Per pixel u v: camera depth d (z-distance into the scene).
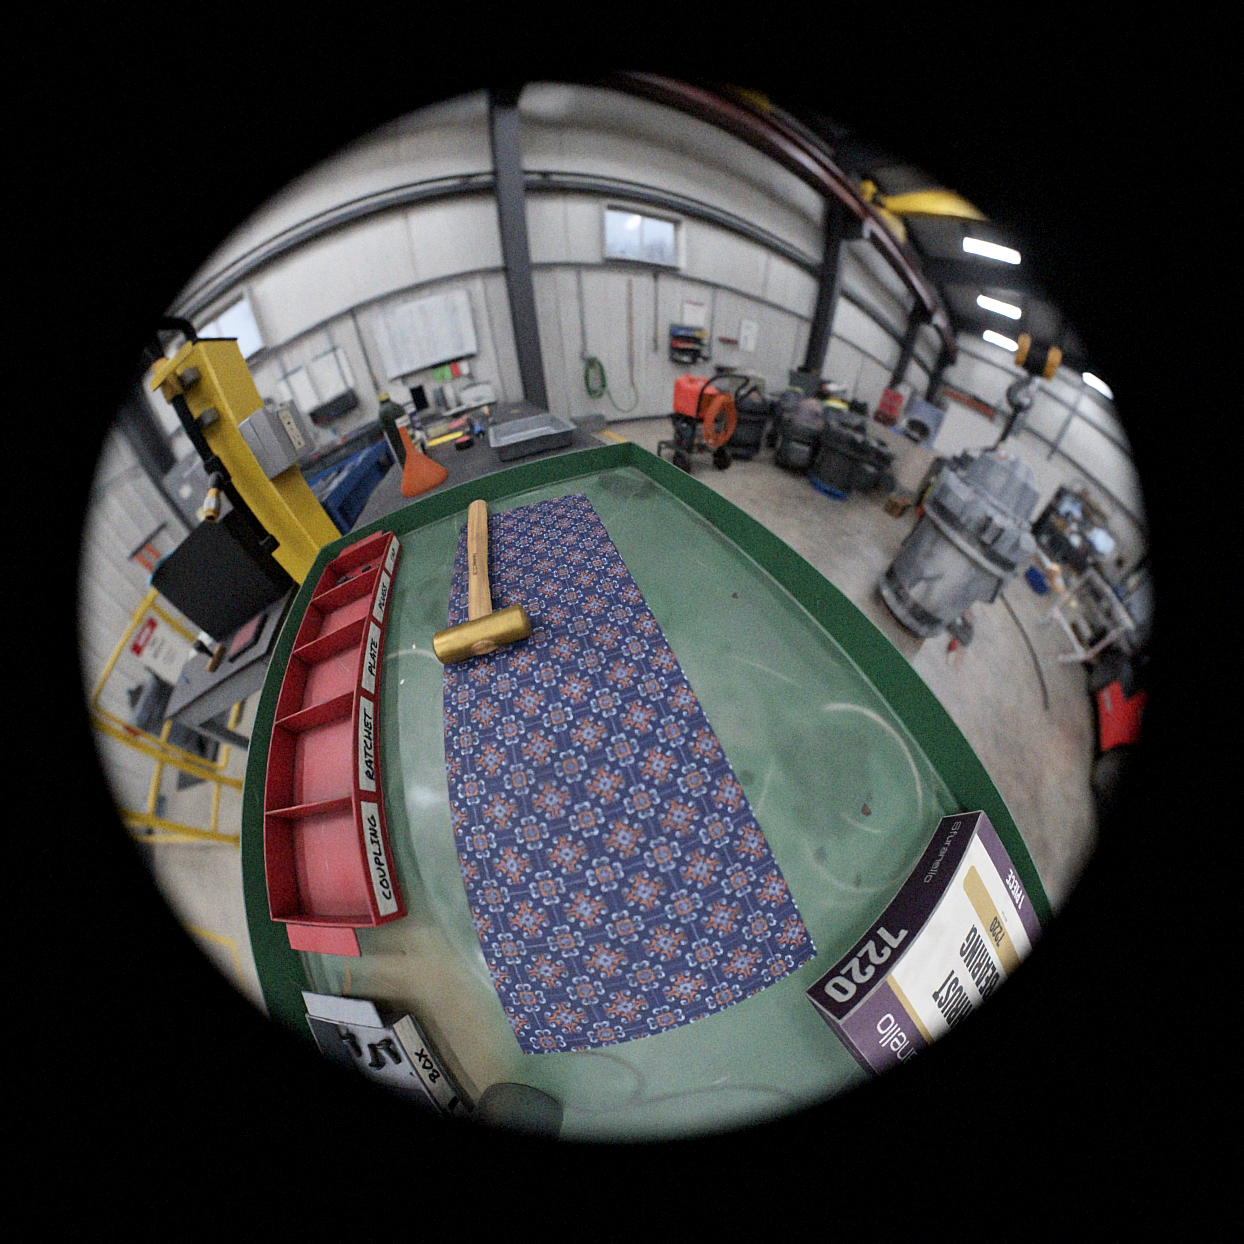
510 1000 0.062
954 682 0.898
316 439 1.865
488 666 0.229
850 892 0.093
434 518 0.400
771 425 2.909
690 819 0.148
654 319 2.631
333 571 0.317
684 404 1.983
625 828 0.147
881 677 0.185
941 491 0.729
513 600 0.279
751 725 0.189
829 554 1.611
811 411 1.983
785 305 2.813
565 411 3.288
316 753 0.159
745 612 0.260
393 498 0.490
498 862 0.129
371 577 0.288
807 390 3.204
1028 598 1.225
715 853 0.132
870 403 5.314
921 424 1.769
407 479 0.459
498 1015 0.052
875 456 1.972
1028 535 0.408
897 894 0.078
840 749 0.166
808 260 2.043
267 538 0.225
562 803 0.159
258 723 0.130
